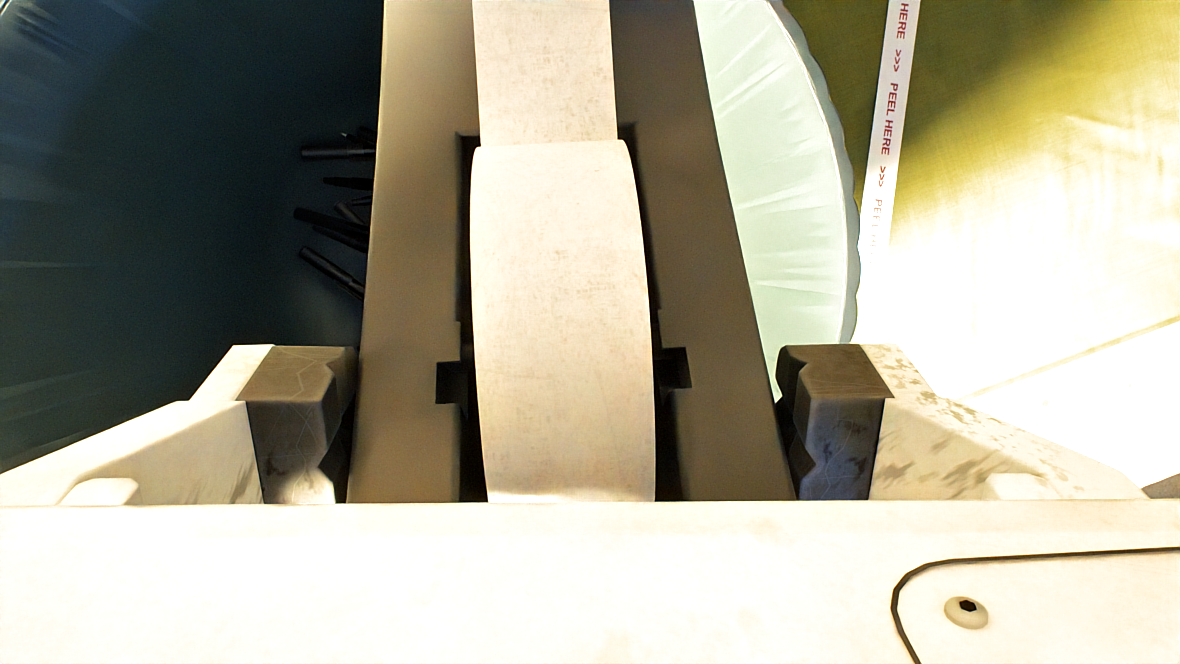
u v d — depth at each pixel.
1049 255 0.588
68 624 0.055
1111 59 0.581
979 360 0.590
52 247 0.290
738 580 0.059
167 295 0.376
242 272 0.471
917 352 0.585
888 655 0.053
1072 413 0.600
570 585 0.059
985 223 0.582
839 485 0.106
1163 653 0.054
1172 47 0.584
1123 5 0.578
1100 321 0.595
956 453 0.093
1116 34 0.579
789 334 0.298
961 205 0.580
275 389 0.102
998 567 0.061
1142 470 0.607
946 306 0.584
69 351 0.294
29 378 0.269
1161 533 0.064
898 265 0.579
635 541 0.063
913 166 0.575
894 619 0.056
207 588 0.058
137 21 0.287
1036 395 0.597
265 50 0.375
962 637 0.055
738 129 0.323
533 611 0.057
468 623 0.056
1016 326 0.590
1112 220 0.590
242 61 0.367
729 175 0.354
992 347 0.590
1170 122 0.588
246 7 0.332
